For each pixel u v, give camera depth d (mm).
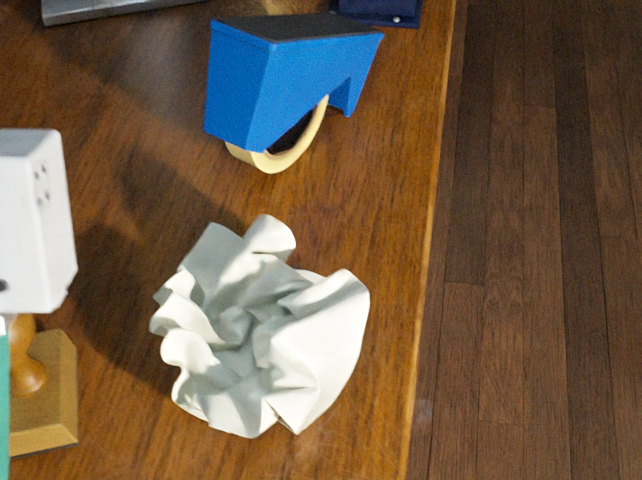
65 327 532
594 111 2056
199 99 692
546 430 1456
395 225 586
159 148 650
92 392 498
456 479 1398
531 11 2372
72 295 550
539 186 1878
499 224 1801
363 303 485
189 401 487
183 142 655
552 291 1669
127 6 779
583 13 2357
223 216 597
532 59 2212
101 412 488
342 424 478
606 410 1480
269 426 479
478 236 1780
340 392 493
